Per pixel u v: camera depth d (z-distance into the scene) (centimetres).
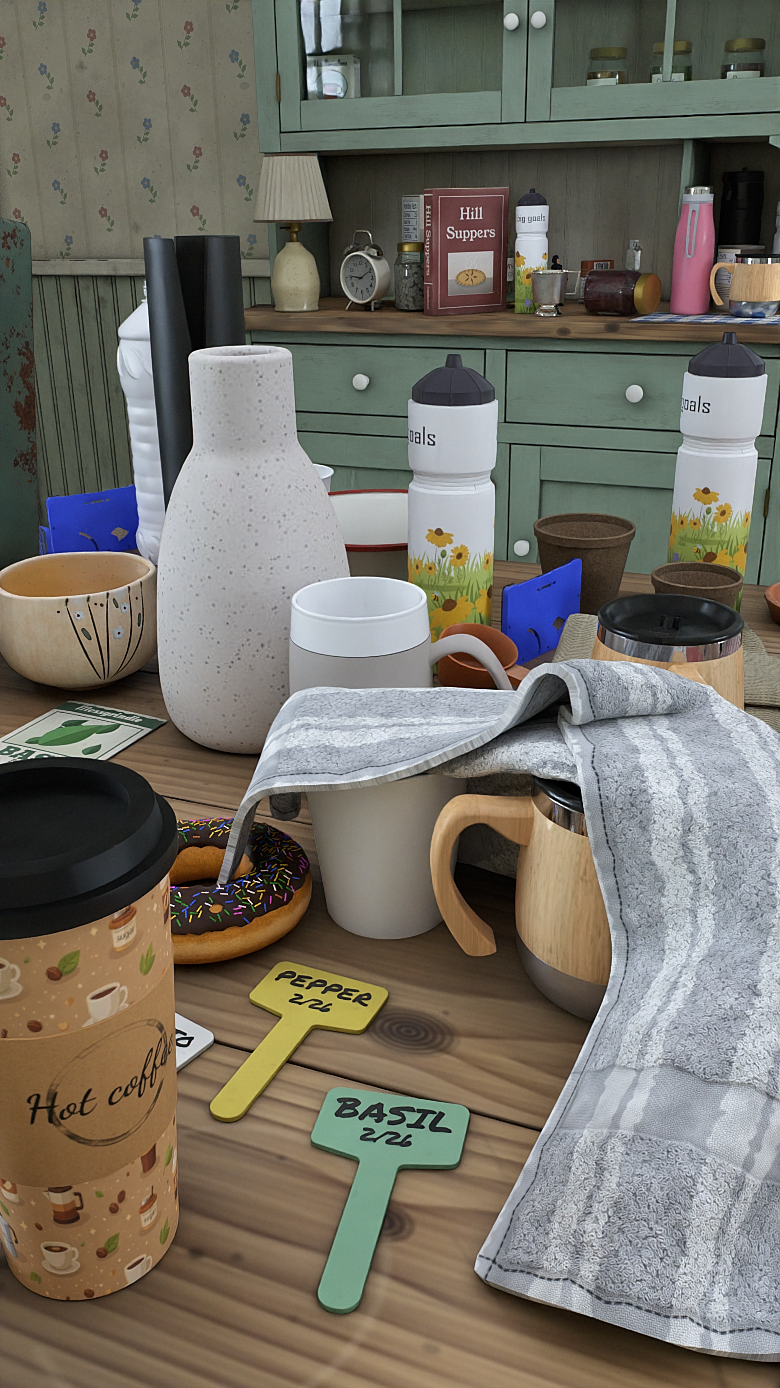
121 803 35.4
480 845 58.0
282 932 53.8
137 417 106.8
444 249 220.4
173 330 76.0
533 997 50.9
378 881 53.3
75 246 299.6
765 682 74.6
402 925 54.7
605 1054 40.8
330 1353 35.4
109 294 300.1
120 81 278.8
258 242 280.7
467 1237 39.2
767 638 91.2
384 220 264.0
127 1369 35.0
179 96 274.7
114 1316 36.7
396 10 220.1
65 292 304.7
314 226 262.8
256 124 270.3
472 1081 46.1
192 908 52.1
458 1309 36.7
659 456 216.2
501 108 219.4
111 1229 36.2
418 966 53.1
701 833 42.1
